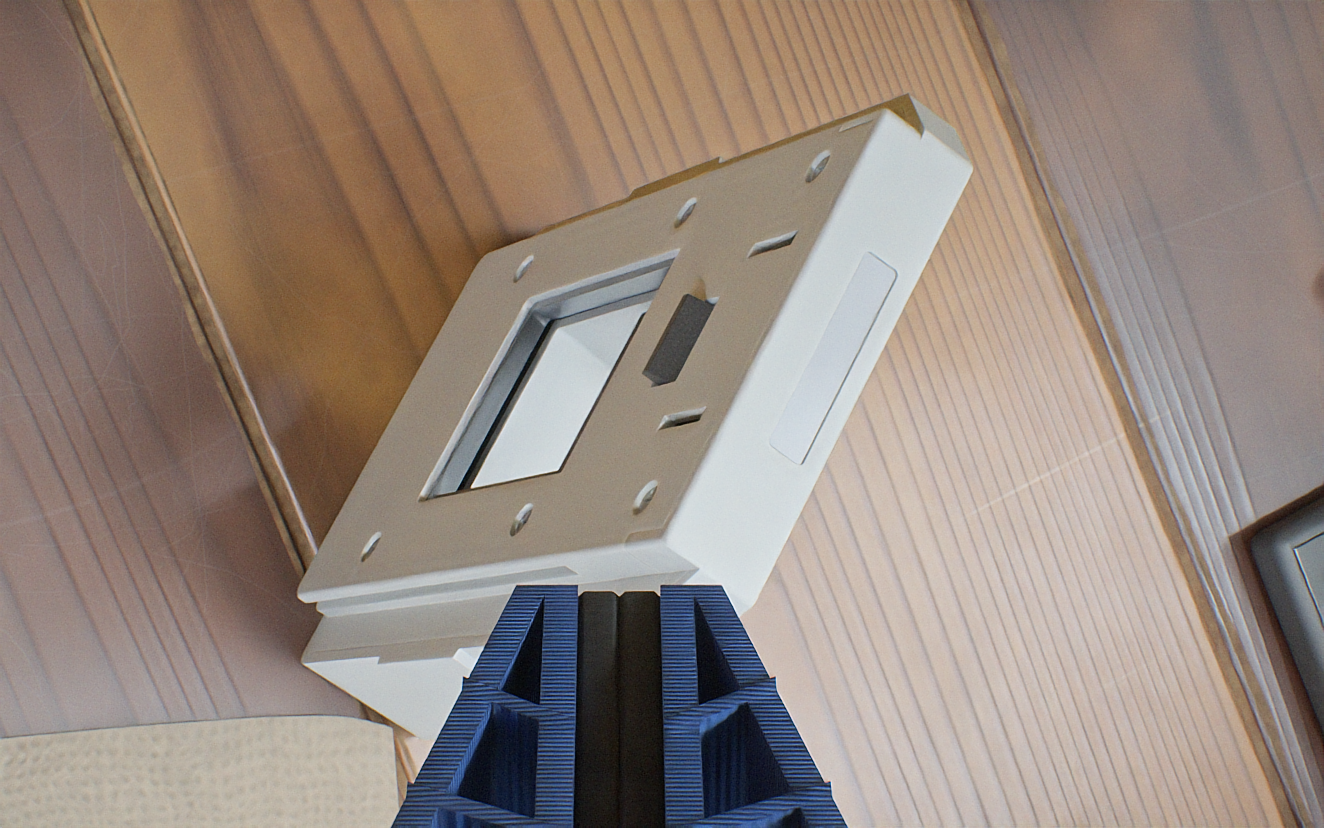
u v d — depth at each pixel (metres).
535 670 0.159
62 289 0.496
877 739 0.549
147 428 0.499
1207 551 0.581
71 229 0.497
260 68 0.513
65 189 0.497
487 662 0.153
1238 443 0.587
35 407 0.492
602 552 0.407
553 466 0.490
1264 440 0.589
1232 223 0.591
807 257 0.404
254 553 0.505
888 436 0.555
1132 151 0.583
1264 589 0.586
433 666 0.458
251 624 0.503
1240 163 0.593
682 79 0.545
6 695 0.486
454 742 0.146
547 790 0.142
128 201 0.502
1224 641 0.582
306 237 0.513
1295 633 0.581
